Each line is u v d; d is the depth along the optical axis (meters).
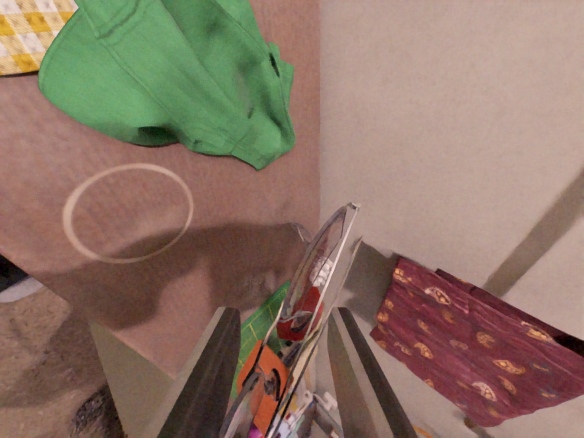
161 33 0.151
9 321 0.789
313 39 0.283
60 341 0.935
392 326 0.382
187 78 0.173
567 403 0.336
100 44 0.147
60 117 0.152
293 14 0.249
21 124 0.141
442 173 0.293
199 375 0.058
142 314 0.260
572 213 0.228
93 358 1.070
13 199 0.151
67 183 0.168
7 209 0.151
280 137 0.302
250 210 0.322
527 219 0.256
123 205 0.201
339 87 0.331
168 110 0.170
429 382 0.391
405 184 0.337
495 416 0.332
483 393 0.314
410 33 0.244
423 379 0.397
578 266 0.246
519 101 0.214
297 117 0.317
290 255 0.460
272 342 0.561
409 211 0.355
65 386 1.025
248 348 0.479
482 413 0.344
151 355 0.294
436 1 0.218
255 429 0.753
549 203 0.236
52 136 0.153
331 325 0.091
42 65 0.135
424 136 0.286
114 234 0.205
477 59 0.219
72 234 0.182
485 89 0.226
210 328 0.078
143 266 0.238
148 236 0.229
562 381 0.230
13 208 0.153
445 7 0.216
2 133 0.137
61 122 0.154
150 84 0.159
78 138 0.163
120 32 0.144
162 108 0.168
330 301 0.711
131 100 0.149
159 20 0.148
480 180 0.268
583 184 0.213
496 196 0.265
